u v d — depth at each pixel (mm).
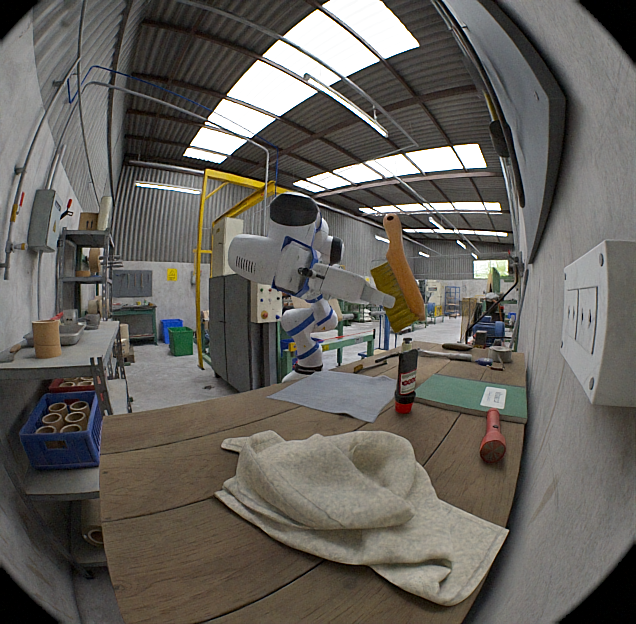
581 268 81
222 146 4459
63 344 558
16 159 332
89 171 1435
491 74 298
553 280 303
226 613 77
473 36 226
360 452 308
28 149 393
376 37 1454
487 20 85
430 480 255
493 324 1610
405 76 1998
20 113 226
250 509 214
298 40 1620
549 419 201
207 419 440
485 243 10392
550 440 165
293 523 188
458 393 510
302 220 445
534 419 316
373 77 2139
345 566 140
